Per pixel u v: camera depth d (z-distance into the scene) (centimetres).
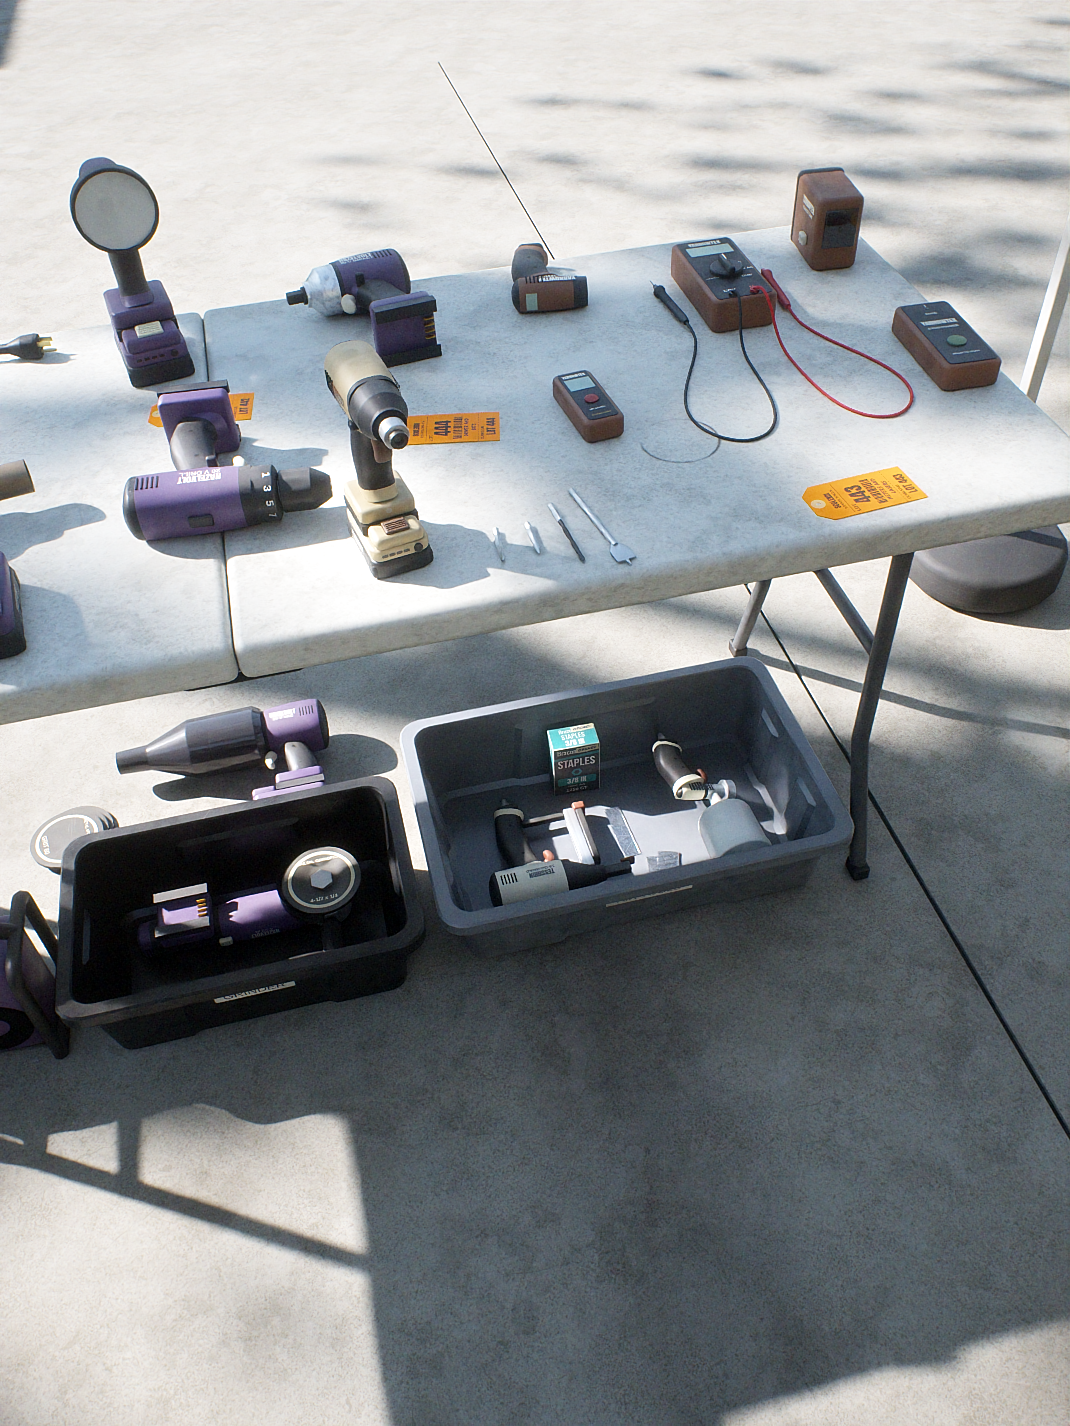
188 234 350.1
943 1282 137.0
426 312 140.2
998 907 173.0
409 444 130.9
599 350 144.2
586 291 149.3
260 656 109.5
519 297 149.1
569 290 149.0
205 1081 158.3
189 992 149.6
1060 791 187.9
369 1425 128.9
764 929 171.8
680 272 152.9
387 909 175.6
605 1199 145.2
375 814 175.9
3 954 152.1
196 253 340.7
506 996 165.6
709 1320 135.0
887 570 228.3
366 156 388.2
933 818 185.1
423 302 139.3
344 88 436.0
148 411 138.1
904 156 371.3
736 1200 144.5
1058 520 122.4
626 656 213.9
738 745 196.6
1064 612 217.8
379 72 447.2
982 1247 139.5
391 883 167.6
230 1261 141.6
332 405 137.5
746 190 357.4
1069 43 441.0
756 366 140.1
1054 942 168.5
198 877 175.3
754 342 144.2
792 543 116.4
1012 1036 159.2
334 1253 141.9
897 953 168.2
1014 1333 132.9
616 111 408.7
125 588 115.0
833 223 151.8
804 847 163.3
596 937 171.9
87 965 158.1
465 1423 128.7
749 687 190.8
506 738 187.4
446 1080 157.0
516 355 144.1
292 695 210.0
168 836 170.0
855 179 360.1
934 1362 131.1
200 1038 162.8
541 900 158.7
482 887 178.4
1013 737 196.5
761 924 172.4
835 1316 134.8
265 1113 154.7
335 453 130.4
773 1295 136.7
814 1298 136.3
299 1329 136.0
